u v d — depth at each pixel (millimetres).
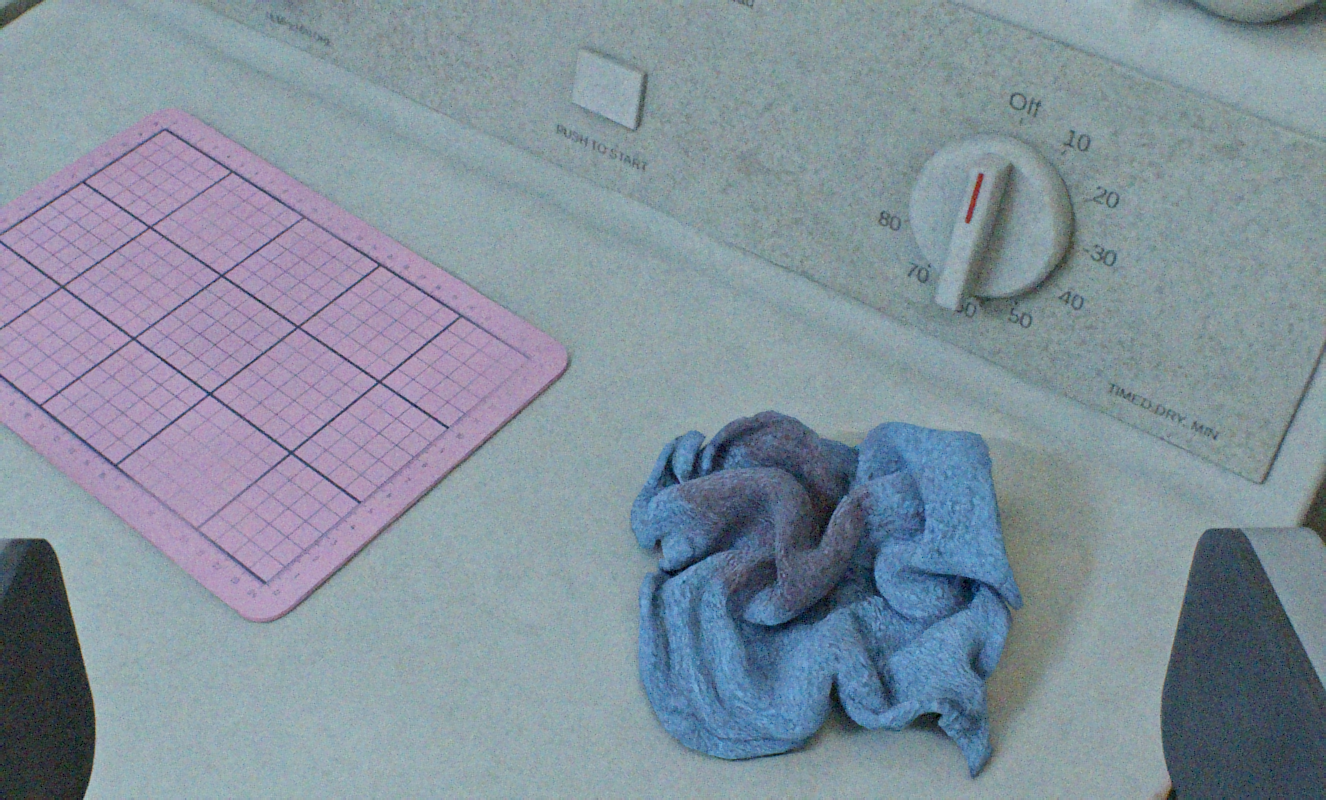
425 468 660
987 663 577
